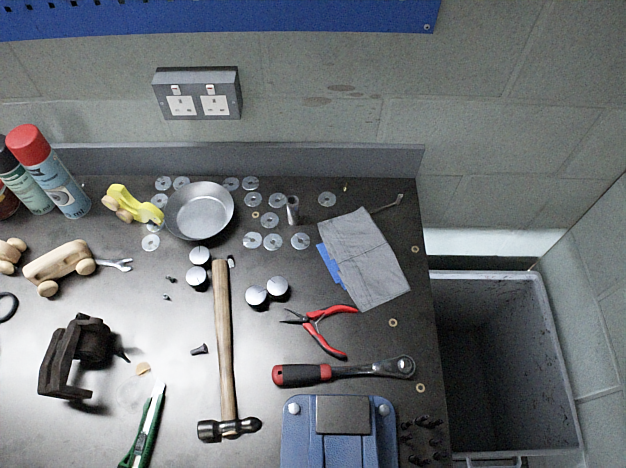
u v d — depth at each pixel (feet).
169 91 2.360
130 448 2.159
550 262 4.119
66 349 2.154
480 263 4.445
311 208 3.017
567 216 3.622
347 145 2.892
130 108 2.679
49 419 2.277
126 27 2.065
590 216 3.488
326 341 2.510
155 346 2.504
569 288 3.779
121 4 1.956
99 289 2.704
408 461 2.153
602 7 1.967
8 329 2.560
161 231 2.933
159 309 2.629
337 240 2.827
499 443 4.691
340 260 2.757
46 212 3.024
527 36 2.148
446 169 3.128
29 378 2.398
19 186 2.734
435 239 4.030
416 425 2.252
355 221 2.917
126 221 2.952
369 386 2.368
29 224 2.981
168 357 2.468
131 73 2.435
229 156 2.989
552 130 2.734
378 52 2.285
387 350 2.475
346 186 3.087
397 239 2.873
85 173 3.185
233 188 3.112
